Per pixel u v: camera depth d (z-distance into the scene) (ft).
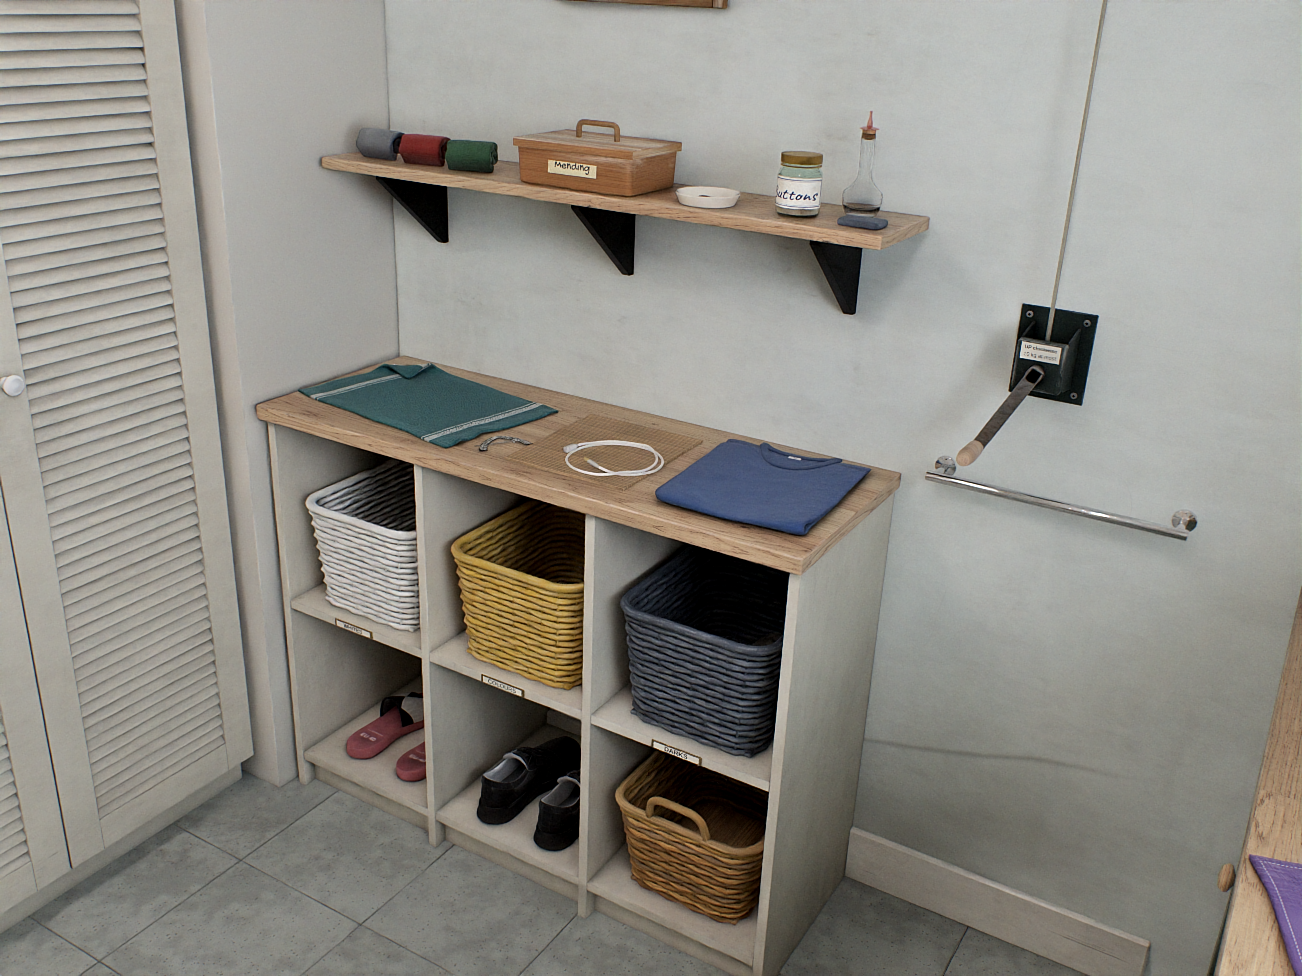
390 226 8.474
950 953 7.580
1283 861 3.920
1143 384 6.222
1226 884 4.649
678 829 7.134
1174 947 7.138
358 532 7.770
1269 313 5.816
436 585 7.611
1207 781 6.712
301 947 7.423
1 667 6.823
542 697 7.308
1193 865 6.913
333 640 8.770
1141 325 6.136
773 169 6.904
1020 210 6.267
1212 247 5.854
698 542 6.255
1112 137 5.930
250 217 7.402
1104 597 6.686
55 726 7.226
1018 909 7.555
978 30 6.096
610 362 7.921
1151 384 6.201
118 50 6.608
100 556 7.246
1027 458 6.665
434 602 7.635
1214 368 6.021
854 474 6.900
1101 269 6.151
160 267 7.147
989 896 7.637
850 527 6.482
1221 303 5.911
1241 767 6.588
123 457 7.212
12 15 6.076
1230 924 3.669
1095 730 6.964
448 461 7.002
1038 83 6.028
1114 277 6.131
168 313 7.254
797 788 6.831
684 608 7.585
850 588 6.819
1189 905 7.003
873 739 7.782
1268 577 6.202
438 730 8.002
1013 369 6.247
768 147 6.878
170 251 7.149
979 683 7.257
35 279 6.482
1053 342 6.130
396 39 7.996
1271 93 5.527
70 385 6.797
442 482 7.420
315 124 7.675
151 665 7.761
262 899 7.790
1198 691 6.579
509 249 8.058
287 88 7.417
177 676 7.969
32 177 6.346
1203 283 5.925
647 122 7.227
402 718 8.942
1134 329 6.160
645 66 7.118
